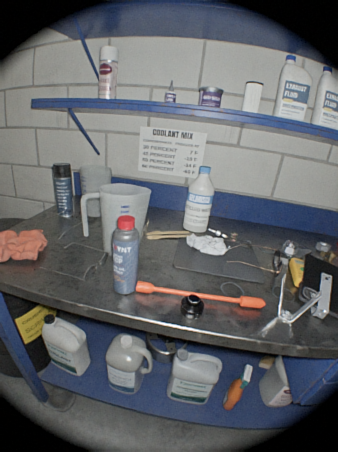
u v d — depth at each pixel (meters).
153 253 0.628
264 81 0.747
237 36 0.632
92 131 0.946
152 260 0.593
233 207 0.943
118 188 1.000
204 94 0.648
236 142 0.863
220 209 0.957
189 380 0.735
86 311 0.424
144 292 0.466
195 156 0.914
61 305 0.432
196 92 0.808
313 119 0.633
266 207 0.917
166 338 1.020
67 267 0.524
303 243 0.804
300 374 0.554
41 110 0.937
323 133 0.549
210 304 0.460
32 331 0.912
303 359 0.563
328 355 0.370
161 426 0.869
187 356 0.744
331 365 0.438
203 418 0.769
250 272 0.579
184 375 0.731
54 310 1.071
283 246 0.712
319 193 0.885
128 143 0.942
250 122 0.577
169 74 0.795
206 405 0.820
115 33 0.706
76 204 0.935
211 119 0.636
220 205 0.950
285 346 0.375
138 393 0.845
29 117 0.961
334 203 0.889
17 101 0.933
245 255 0.663
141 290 0.462
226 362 1.020
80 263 0.545
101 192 1.024
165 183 0.993
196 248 0.672
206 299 0.473
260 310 0.454
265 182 0.912
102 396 0.813
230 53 0.725
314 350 0.369
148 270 0.549
